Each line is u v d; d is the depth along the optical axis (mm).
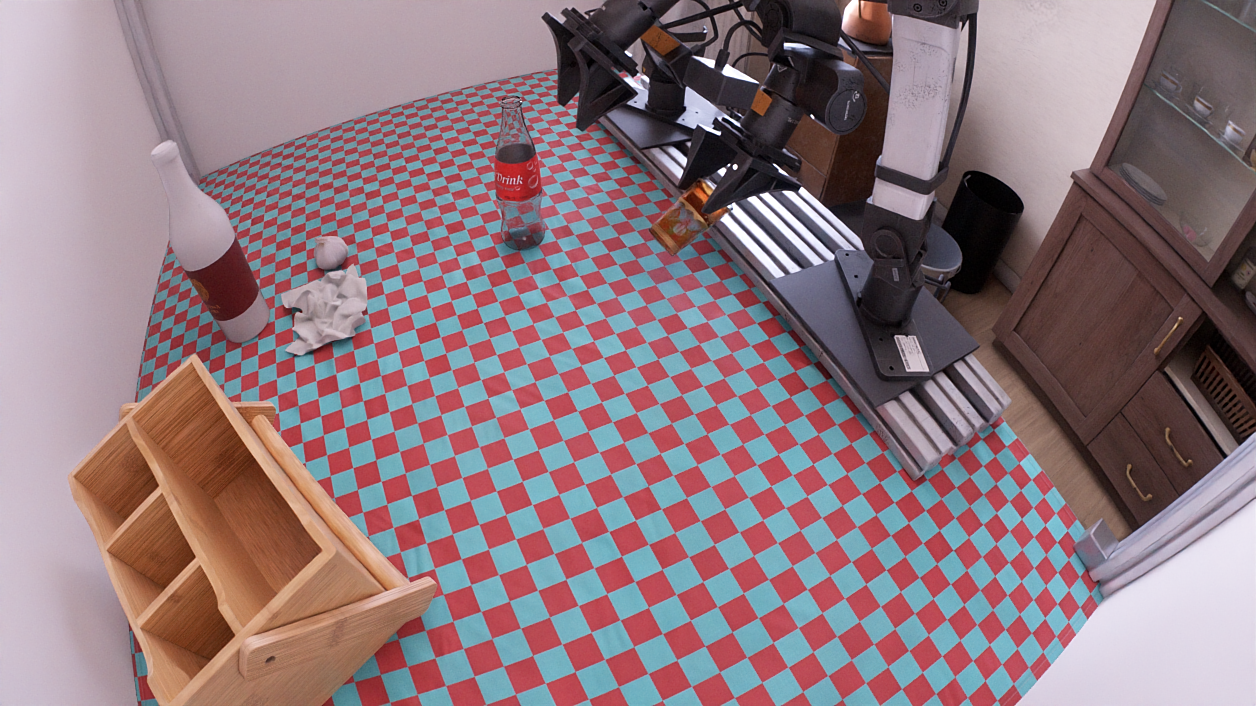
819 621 437
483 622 436
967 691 377
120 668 329
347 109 1003
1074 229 1244
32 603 248
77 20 436
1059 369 1432
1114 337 1195
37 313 366
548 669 412
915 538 483
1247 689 106
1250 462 237
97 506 334
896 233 500
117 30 571
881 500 512
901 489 518
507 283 698
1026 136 1612
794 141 1997
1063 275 1332
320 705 368
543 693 399
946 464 535
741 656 420
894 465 537
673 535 493
